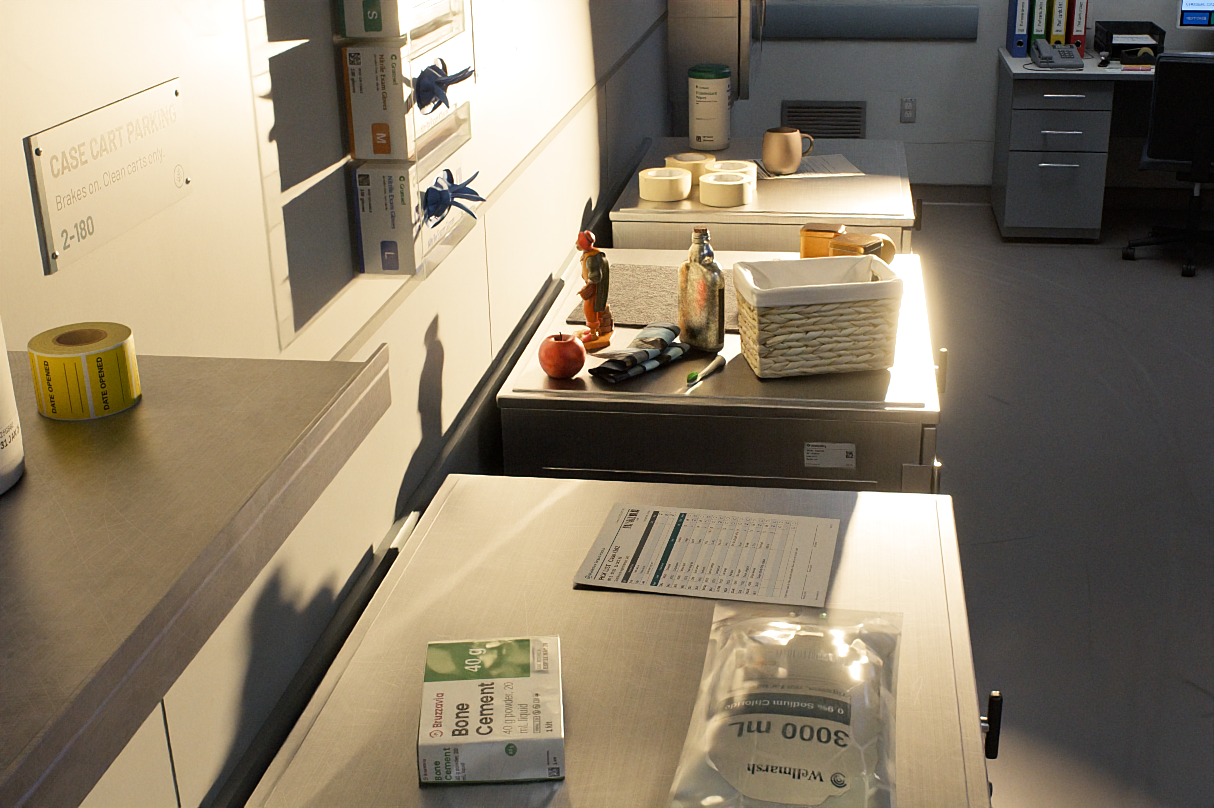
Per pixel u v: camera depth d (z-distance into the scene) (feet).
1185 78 18.949
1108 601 11.785
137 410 2.660
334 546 5.567
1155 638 11.241
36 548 2.156
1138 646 11.140
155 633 1.908
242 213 4.607
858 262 7.672
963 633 5.075
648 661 4.929
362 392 2.716
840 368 7.354
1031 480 13.941
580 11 10.236
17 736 1.707
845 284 7.196
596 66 10.965
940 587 5.353
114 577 2.069
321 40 5.237
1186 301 18.865
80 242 3.610
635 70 12.948
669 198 10.742
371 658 4.981
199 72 4.257
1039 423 15.225
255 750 4.776
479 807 4.216
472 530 5.863
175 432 2.560
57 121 3.493
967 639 5.038
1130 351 17.174
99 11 3.668
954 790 4.240
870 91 23.219
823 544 5.678
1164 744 9.961
